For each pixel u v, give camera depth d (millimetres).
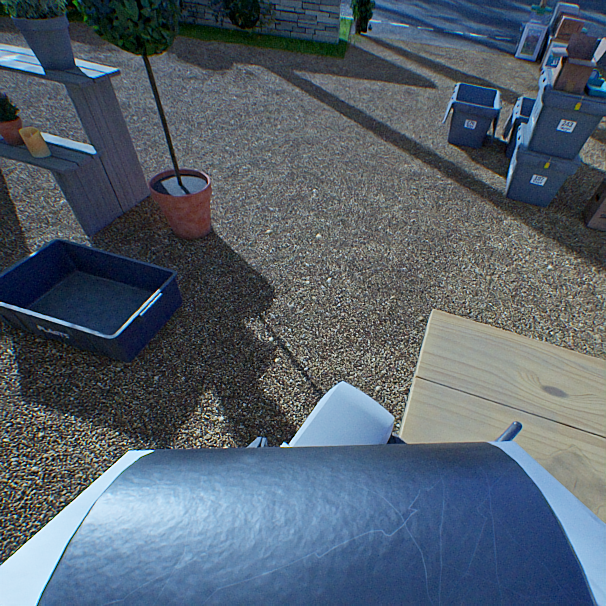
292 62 4300
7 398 1273
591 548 57
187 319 1588
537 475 78
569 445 502
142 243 1884
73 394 1306
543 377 575
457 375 561
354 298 1776
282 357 1513
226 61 4059
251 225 2081
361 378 1485
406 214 2330
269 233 2044
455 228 2281
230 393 1380
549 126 2215
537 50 5551
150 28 1255
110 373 1379
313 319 1667
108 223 1956
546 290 1981
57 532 60
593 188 2872
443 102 3898
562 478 470
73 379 1351
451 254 2097
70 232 1893
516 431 450
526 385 562
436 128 3375
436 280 1928
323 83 3905
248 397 1371
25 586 50
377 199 2414
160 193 1738
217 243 1946
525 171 2431
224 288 1732
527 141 2437
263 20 4919
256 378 1431
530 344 619
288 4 4788
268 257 1917
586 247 2309
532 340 626
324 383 1452
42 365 1372
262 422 1313
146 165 2406
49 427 1224
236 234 2018
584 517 64
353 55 4793
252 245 1973
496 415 521
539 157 2326
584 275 2100
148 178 2304
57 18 1492
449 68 4856
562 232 2398
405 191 2525
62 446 1191
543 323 1802
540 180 2443
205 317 1610
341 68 4341
